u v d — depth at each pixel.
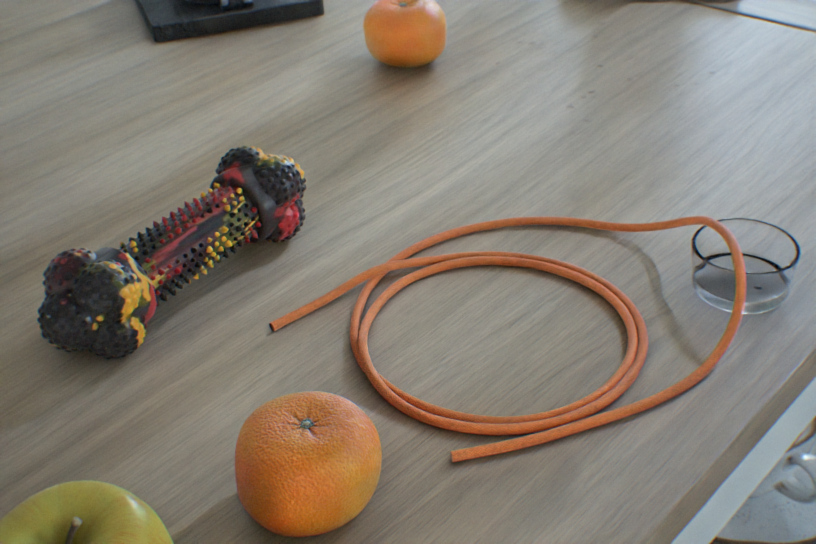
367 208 0.723
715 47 0.901
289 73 0.892
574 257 0.670
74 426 0.566
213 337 0.620
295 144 0.796
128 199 0.743
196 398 0.579
